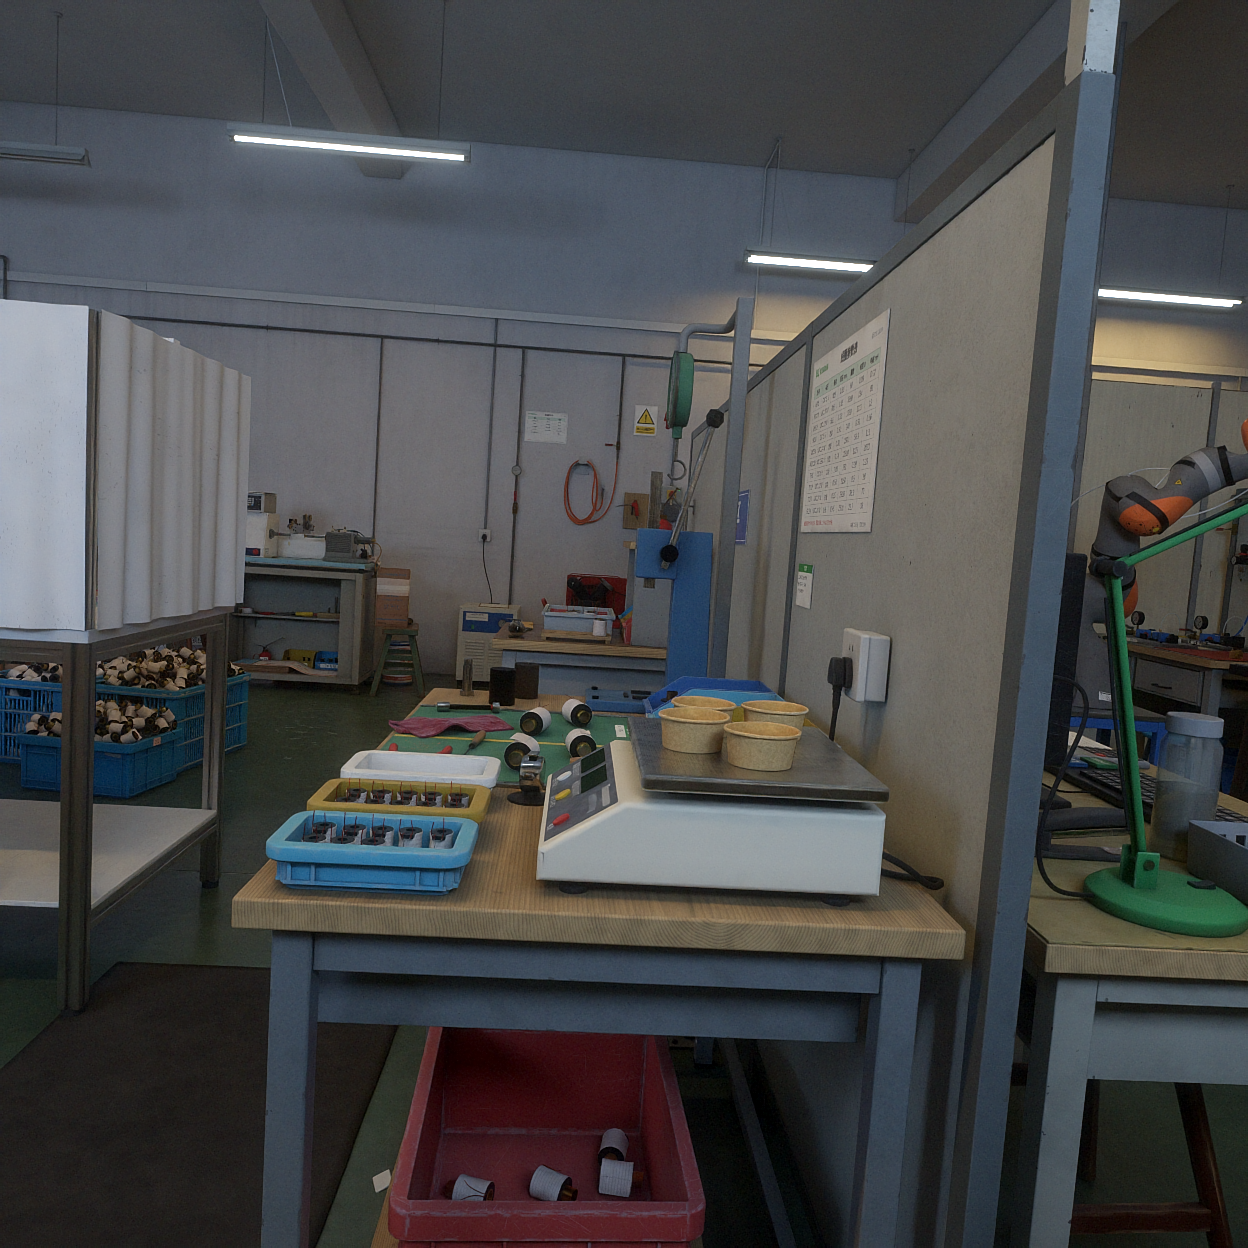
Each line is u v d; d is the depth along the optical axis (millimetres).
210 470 2524
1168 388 4483
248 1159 1656
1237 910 956
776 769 933
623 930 866
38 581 1959
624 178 6998
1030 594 847
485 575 7202
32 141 6782
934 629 1074
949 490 1055
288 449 7052
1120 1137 1899
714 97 5988
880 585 1275
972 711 959
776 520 1984
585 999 976
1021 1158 982
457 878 885
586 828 893
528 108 6319
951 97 5783
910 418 1198
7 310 1910
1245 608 4386
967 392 1022
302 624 6529
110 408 1991
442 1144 1478
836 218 7096
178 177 6850
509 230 6991
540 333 7066
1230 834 1136
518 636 2861
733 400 2031
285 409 7026
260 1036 2048
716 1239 1547
